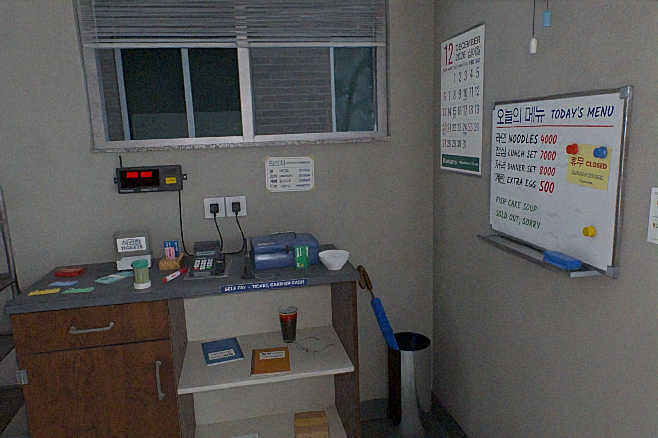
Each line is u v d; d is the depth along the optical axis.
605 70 1.230
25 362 1.669
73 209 2.065
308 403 2.420
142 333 1.729
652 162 1.111
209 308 2.235
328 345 2.085
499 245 1.618
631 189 1.176
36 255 2.070
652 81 1.096
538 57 1.491
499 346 1.848
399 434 2.243
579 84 1.325
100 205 2.083
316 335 2.255
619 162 1.188
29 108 1.965
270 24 2.096
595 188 1.276
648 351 1.161
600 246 1.274
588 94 1.274
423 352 2.165
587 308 1.357
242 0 2.061
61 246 2.083
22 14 1.901
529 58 1.535
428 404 2.241
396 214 2.352
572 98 1.337
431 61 2.250
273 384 2.365
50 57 1.946
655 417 1.155
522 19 1.557
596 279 1.315
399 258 2.397
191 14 2.029
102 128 2.079
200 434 2.254
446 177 2.204
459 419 2.255
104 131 2.086
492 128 1.760
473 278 2.017
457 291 2.177
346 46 2.180
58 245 2.080
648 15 1.094
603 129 1.234
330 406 2.442
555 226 1.449
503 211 1.727
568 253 1.400
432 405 2.555
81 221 2.080
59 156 2.018
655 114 1.094
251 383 1.872
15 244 2.046
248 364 1.998
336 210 2.290
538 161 1.508
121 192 2.052
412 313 2.465
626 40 1.159
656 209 1.089
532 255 1.491
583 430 1.411
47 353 1.678
